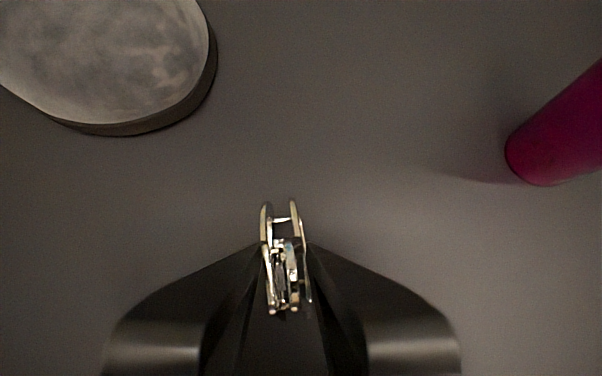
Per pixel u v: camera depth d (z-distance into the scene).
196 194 0.176
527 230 0.154
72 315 0.166
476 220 0.158
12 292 0.173
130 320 0.070
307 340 0.152
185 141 0.184
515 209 0.157
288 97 0.184
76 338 0.163
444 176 0.165
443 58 0.181
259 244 0.138
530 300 0.147
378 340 0.068
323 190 0.169
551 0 0.183
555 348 0.142
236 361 0.102
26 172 0.189
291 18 0.197
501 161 0.164
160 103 0.164
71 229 0.178
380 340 0.068
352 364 0.100
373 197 0.166
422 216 0.161
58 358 0.162
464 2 0.188
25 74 0.156
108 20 0.148
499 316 0.147
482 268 0.152
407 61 0.182
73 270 0.172
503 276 0.151
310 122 0.179
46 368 0.161
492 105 0.171
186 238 0.170
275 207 0.169
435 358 0.067
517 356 0.142
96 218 0.178
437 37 0.184
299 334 0.153
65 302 0.168
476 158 0.165
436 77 0.178
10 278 0.175
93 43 0.146
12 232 0.181
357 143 0.174
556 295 0.147
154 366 0.065
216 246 0.168
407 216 0.162
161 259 0.169
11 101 0.203
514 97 0.171
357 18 0.192
